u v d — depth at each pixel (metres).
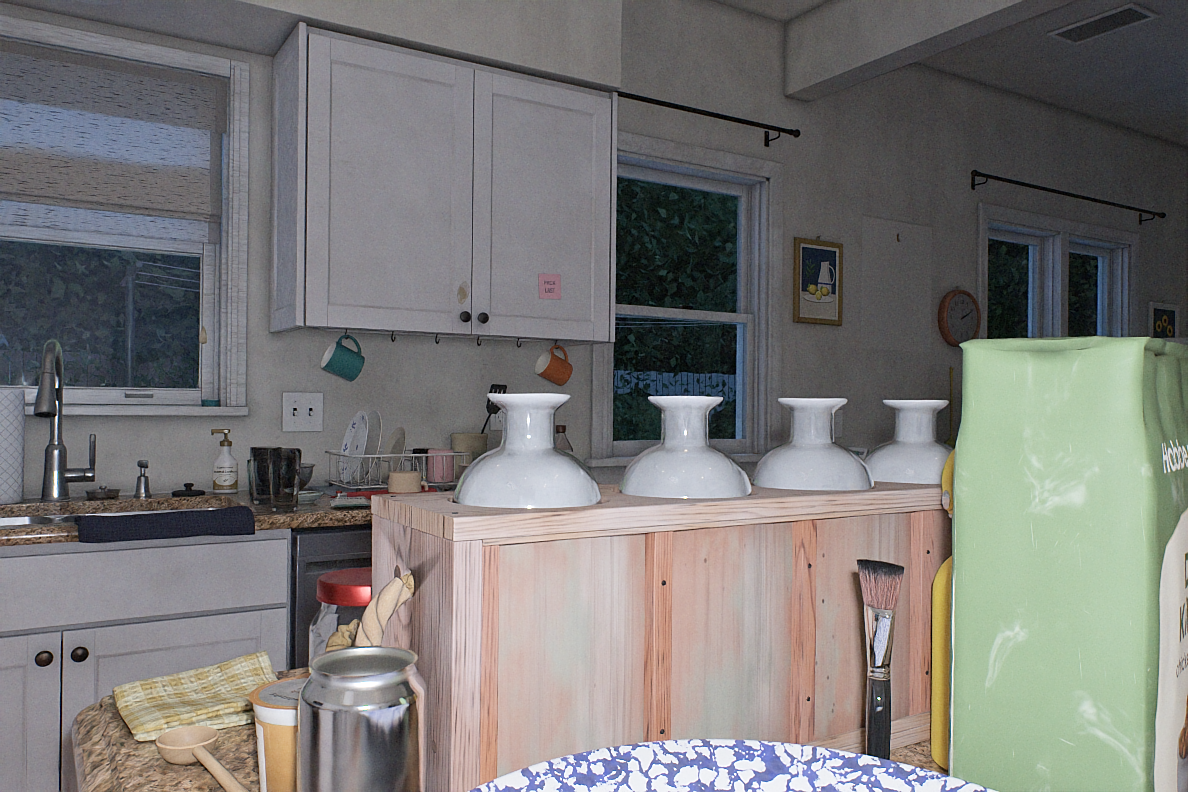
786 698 0.654
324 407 2.759
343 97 2.468
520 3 2.717
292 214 2.443
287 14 2.378
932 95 4.227
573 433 3.218
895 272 4.098
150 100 2.460
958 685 0.477
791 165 3.763
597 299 2.887
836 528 0.673
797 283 3.754
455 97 2.632
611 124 2.920
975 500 0.471
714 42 3.547
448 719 0.505
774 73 3.712
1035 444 0.453
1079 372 0.445
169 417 2.534
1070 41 3.866
